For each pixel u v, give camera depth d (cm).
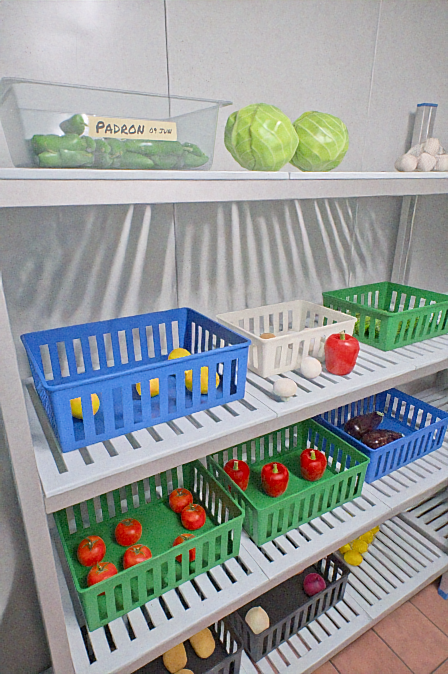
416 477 132.2
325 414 151.0
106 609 91.6
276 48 110.3
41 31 83.8
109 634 125.5
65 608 92.4
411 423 155.3
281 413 83.8
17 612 121.4
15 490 109.8
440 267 178.0
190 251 115.0
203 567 101.2
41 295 98.5
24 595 120.9
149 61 95.5
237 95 108.6
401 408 171.7
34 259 95.4
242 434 80.3
